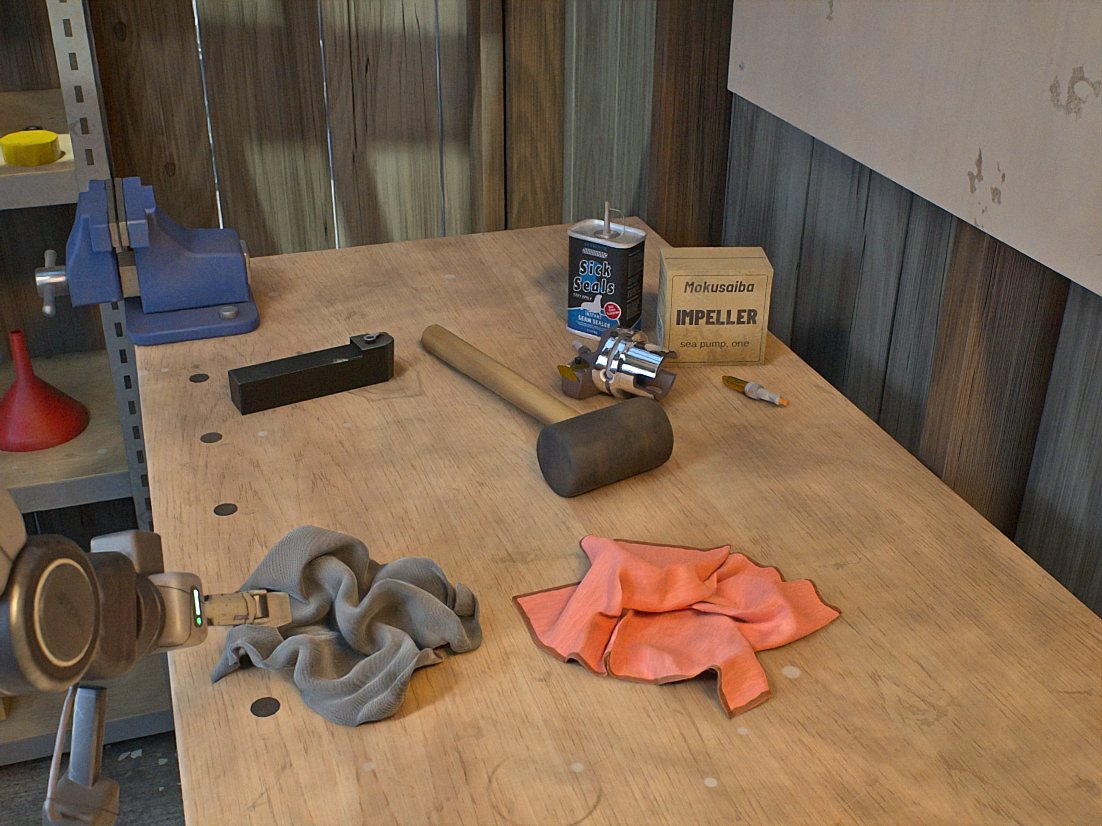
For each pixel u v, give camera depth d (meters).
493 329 1.298
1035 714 0.796
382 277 1.418
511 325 1.307
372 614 0.832
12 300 2.084
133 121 2.016
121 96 1.993
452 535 0.967
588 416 1.011
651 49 1.719
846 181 1.295
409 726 0.782
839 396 1.173
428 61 2.122
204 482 1.032
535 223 2.176
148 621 0.540
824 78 1.106
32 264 2.068
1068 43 0.816
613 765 0.754
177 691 0.809
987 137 0.907
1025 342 1.013
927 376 1.208
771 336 1.288
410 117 2.156
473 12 2.059
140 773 1.956
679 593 0.864
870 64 1.035
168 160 2.061
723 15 1.458
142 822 1.868
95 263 1.248
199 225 2.126
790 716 0.793
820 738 0.776
